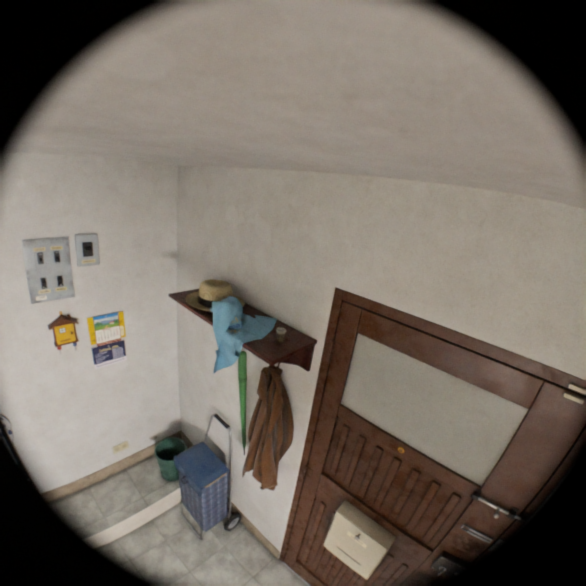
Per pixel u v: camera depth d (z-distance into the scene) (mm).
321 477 1326
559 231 611
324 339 1165
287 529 1616
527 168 365
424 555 1003
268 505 1693
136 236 1644
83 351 1602
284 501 1567
